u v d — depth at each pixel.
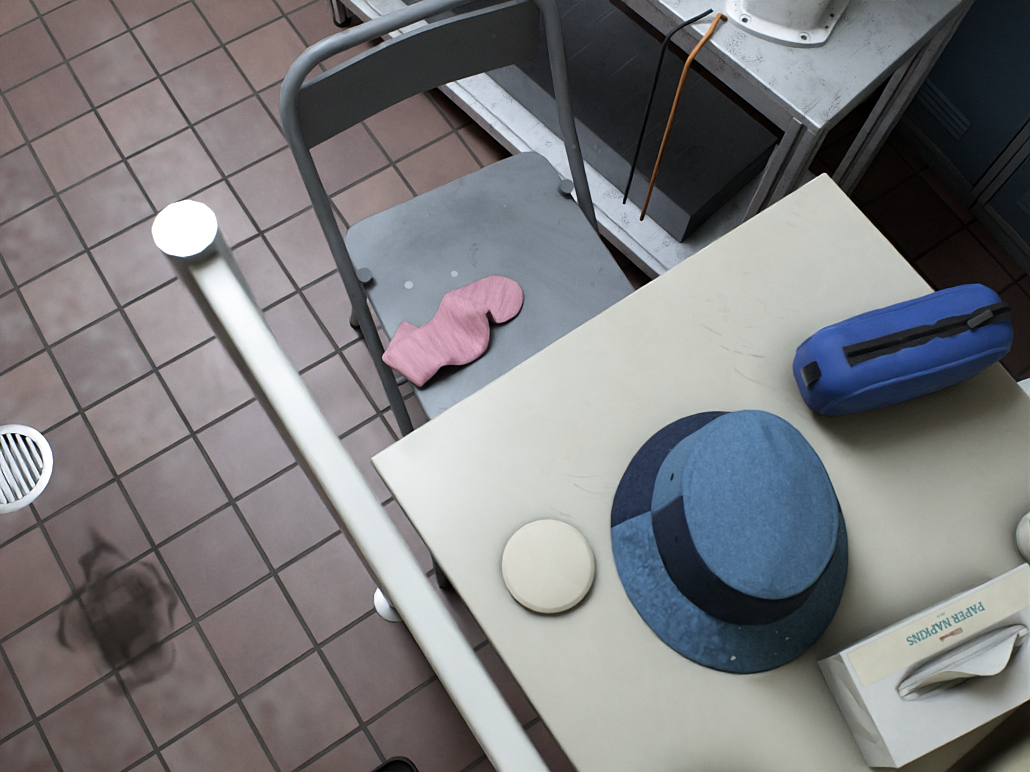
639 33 1.886
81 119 2.064
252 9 2.184
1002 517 1.057
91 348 1.877
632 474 1.044
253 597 1.719
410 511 1.035
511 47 1.361
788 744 0.965
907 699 0.917
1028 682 0.921
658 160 1.481
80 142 2.043
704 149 1.796
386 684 1.675
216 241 0.512
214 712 1.648
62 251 1.949
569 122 1.426
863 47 1.278
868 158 1.719
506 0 1.903
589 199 1.514
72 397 1.839
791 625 0.976
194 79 2.110
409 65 1.309
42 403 1.833
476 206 1.500
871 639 0.931
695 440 0.943
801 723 0.973
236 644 1.689
